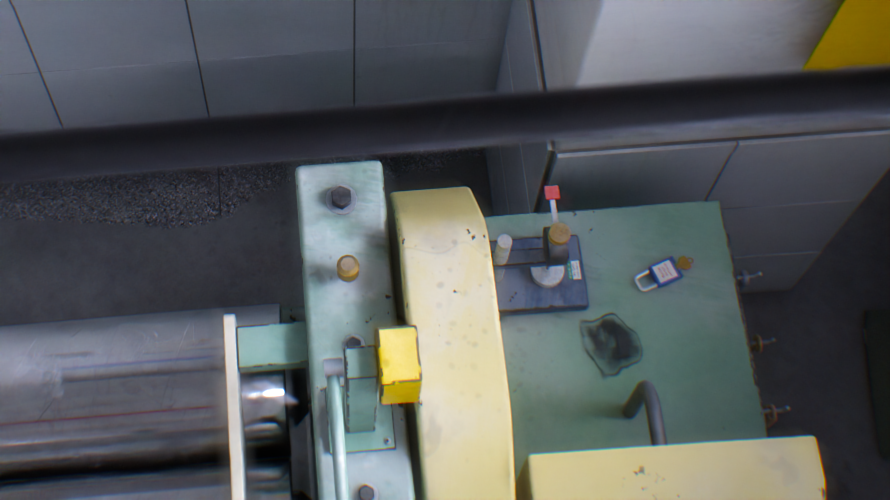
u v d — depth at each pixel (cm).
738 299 265.2
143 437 241.2
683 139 277.5
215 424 240.9
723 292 265.7
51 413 240.1
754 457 226.5
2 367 242.4
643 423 257.2
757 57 249.2
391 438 225.4
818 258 362.6
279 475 237.6
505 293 263.1
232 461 227.3
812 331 355.8
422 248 232.4
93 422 240.3
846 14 231.7
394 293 235.6
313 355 231.3
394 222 242.8
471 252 231.9
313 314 233.7
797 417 348.2
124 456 242.8
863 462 344.2
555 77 272.1
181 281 362.8
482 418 222.9
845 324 356.3
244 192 371.3
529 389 259.7
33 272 364.4
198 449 242.9
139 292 362.0
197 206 370.1
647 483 225.2
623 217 271.3
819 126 276.5
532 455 227.0
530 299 262.7
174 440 241.6
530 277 264.2
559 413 258.0
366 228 238.9
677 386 259.5
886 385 347.8
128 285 362.7
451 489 224.7
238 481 226.1
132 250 366.1
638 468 226.0
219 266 364.1
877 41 240.8
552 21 270.8
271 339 235.3
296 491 242.0
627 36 239.2
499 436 223.1
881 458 344.5
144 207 370.3
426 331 227.2
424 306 228.7
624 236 269.9
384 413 226.8
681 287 266.2
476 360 225.4
